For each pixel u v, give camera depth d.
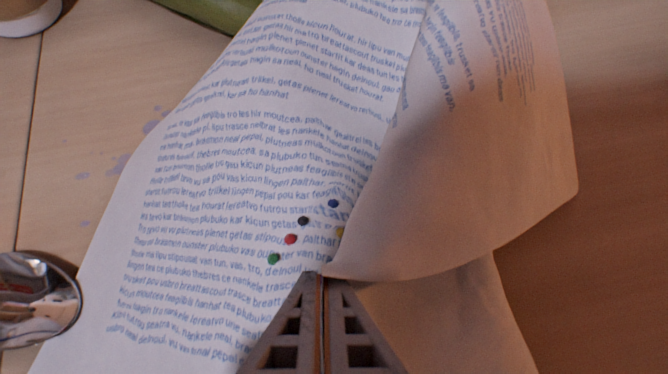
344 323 0.106
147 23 0.281
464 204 0.136
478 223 0.139
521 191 0.157
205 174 0.174
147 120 0.243
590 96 0.250
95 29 0.278
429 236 0.130
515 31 0.166
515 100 0.158
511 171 0.152
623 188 0.221
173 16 0.284
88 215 0.215
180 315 0.164
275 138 0.168
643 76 0.257
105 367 0.170
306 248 0.153
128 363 0.167
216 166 0.172
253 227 0.160
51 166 0.229
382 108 0.190
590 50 0.267
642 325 0.188
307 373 0.085
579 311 0.191
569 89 0.252
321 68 0.182
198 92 0.193
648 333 0.187
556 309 0.192
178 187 0.180
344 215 0.159
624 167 0.227
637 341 0.185
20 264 0.196
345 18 0.189
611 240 0.207
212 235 0.166
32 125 0.242
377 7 0.194
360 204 0.136
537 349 0.184
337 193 0.162
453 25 0.148
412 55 0.154
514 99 0.157
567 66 0.261
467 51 0.146
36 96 0.252
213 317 0.159
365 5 0.193
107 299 0.181
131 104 0.249
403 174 0.133
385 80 0.192
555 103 0.201
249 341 0.153
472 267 0.150
